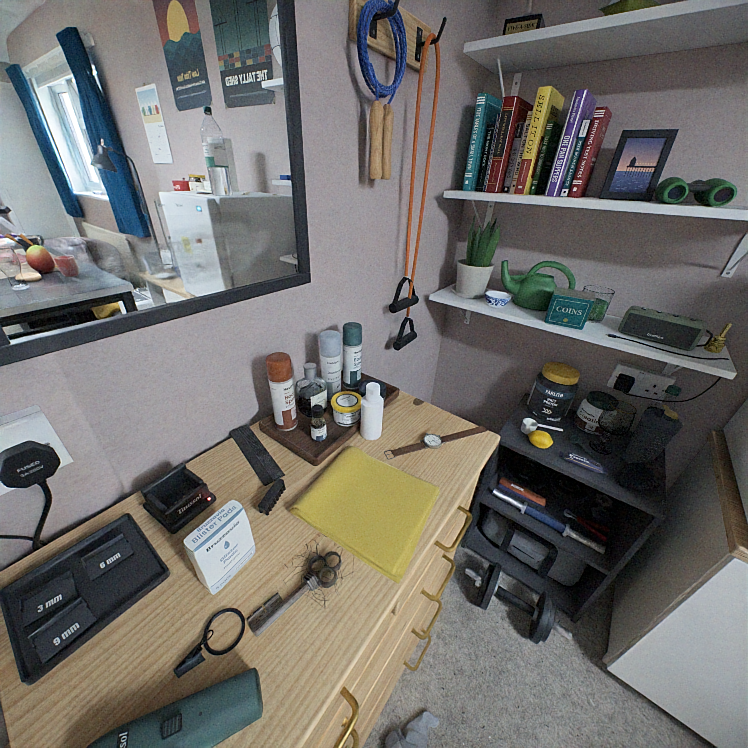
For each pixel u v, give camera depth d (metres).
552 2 0.833
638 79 0.794
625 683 1.007
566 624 1.136
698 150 0.780
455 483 0.582
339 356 0.722
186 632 0.381
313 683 0.347
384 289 0.950
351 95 0.627
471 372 1.411
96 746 0.279
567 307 0.894
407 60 0.687
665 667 0.851
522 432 1.067
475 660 1.041
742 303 0.833
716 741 0.844
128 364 0.484
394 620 0.560
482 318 1.283
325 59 0.560
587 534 1.081
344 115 0.631
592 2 0.791
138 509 0.515
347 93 0.619
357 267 0.820
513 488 1.211
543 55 0.801
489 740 0.894
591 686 0.998
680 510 0.953
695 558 0.779
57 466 0.412
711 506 0.808
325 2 0.526
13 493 0.430
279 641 0.377
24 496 0.440
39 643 0.356
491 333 1.284
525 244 1.087
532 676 1.013
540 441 0.980
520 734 0.906
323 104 0.587
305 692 0.341
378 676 0.636
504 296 1.060
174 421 0.574
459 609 1.163
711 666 0.773
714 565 0.702
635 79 0.797
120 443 0.515
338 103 0.611
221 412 0.647
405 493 0.552
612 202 0.742
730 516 0.706
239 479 0.572
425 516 0.519
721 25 0.618
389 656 0.646
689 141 0.783
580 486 1.216
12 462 0.376
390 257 0.917
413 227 0.956
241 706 0.307
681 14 0.586
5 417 0.391
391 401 0.777
